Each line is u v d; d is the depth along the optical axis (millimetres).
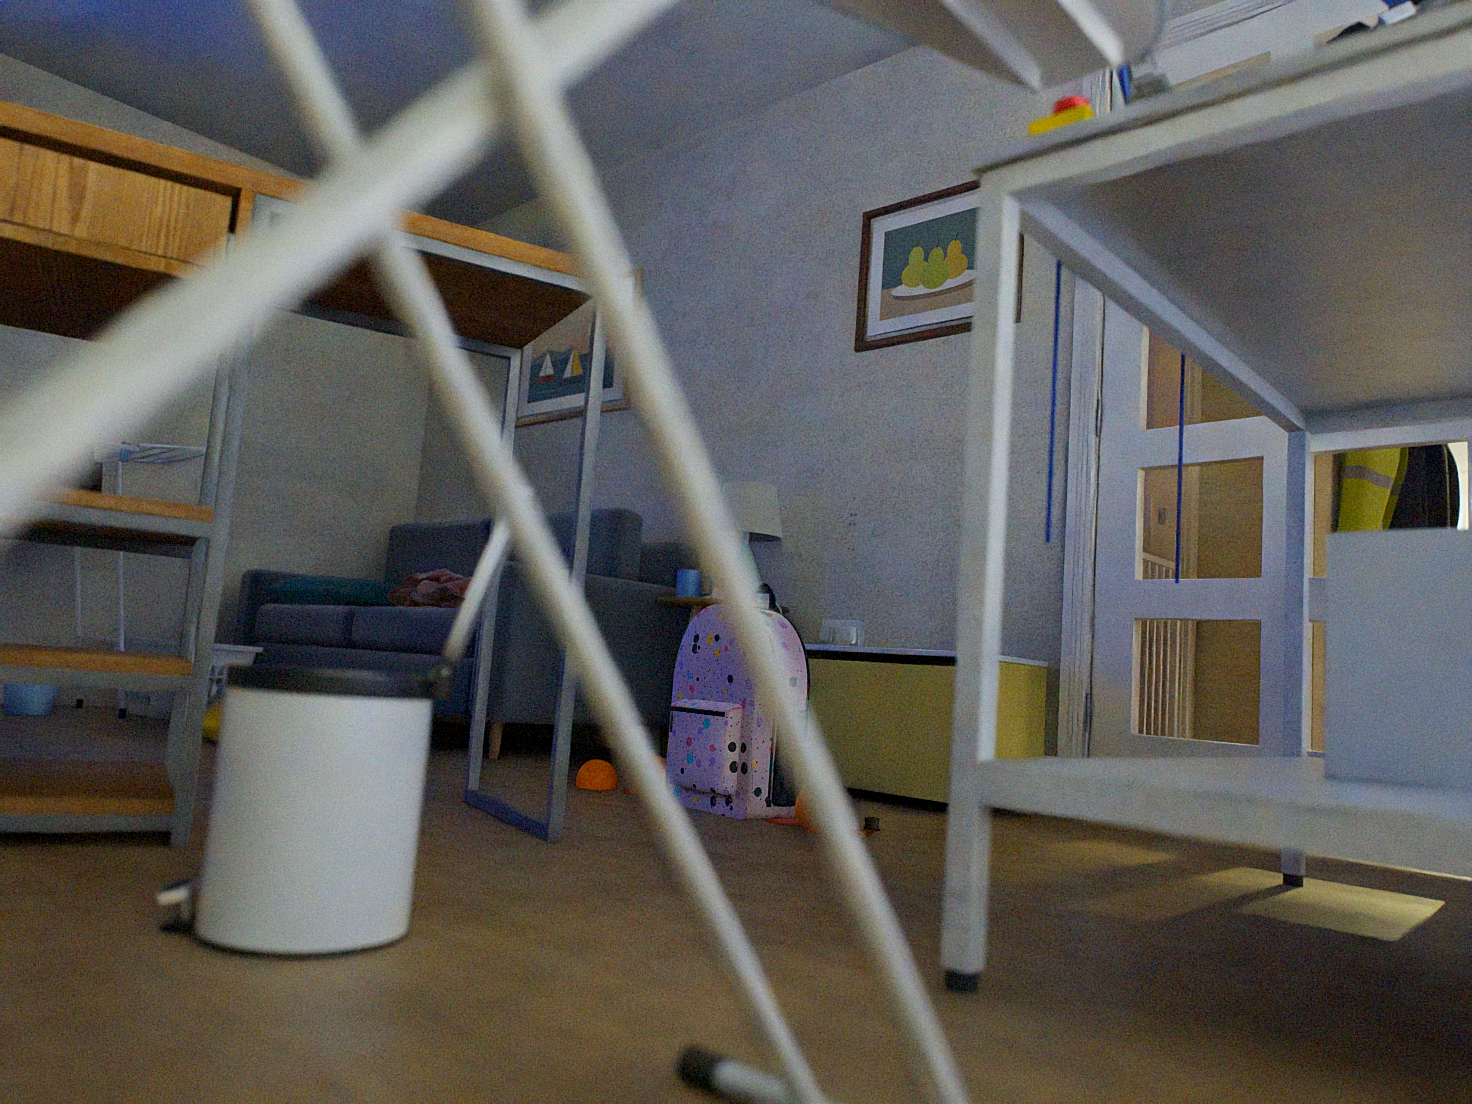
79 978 888
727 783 2219
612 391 4206
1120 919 1472
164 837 1534
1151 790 949
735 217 3884
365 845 1031
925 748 2588
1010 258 1141
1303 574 1944
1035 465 2941
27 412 355
